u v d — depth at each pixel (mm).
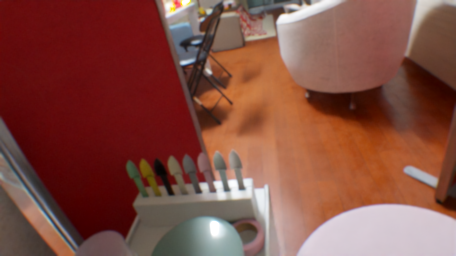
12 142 358
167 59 566
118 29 470
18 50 350
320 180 1124
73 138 433
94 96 453
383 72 1360
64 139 422
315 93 1848
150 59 532
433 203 888
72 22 405
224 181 329
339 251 386
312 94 1844
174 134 610
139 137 538
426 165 1053
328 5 1177
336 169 1161
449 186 840
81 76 430
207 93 2261
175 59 580
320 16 1220
